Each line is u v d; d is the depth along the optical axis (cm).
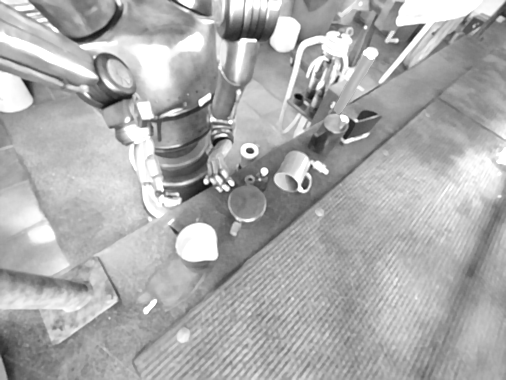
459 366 46.5
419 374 44.5
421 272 56.4
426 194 71.3
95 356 39.0
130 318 42.7
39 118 151.2
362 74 59.4
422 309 51.5
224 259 51.5
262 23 33.4
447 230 65.0
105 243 116.8
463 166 82.1
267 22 33.5
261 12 32.1
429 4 96.1
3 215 115.5
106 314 42.4
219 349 41.1
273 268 50.6
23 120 148.2
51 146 141.5
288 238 55.1
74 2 37.1
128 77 34.1
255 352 41.8
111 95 32.5
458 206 70.9
